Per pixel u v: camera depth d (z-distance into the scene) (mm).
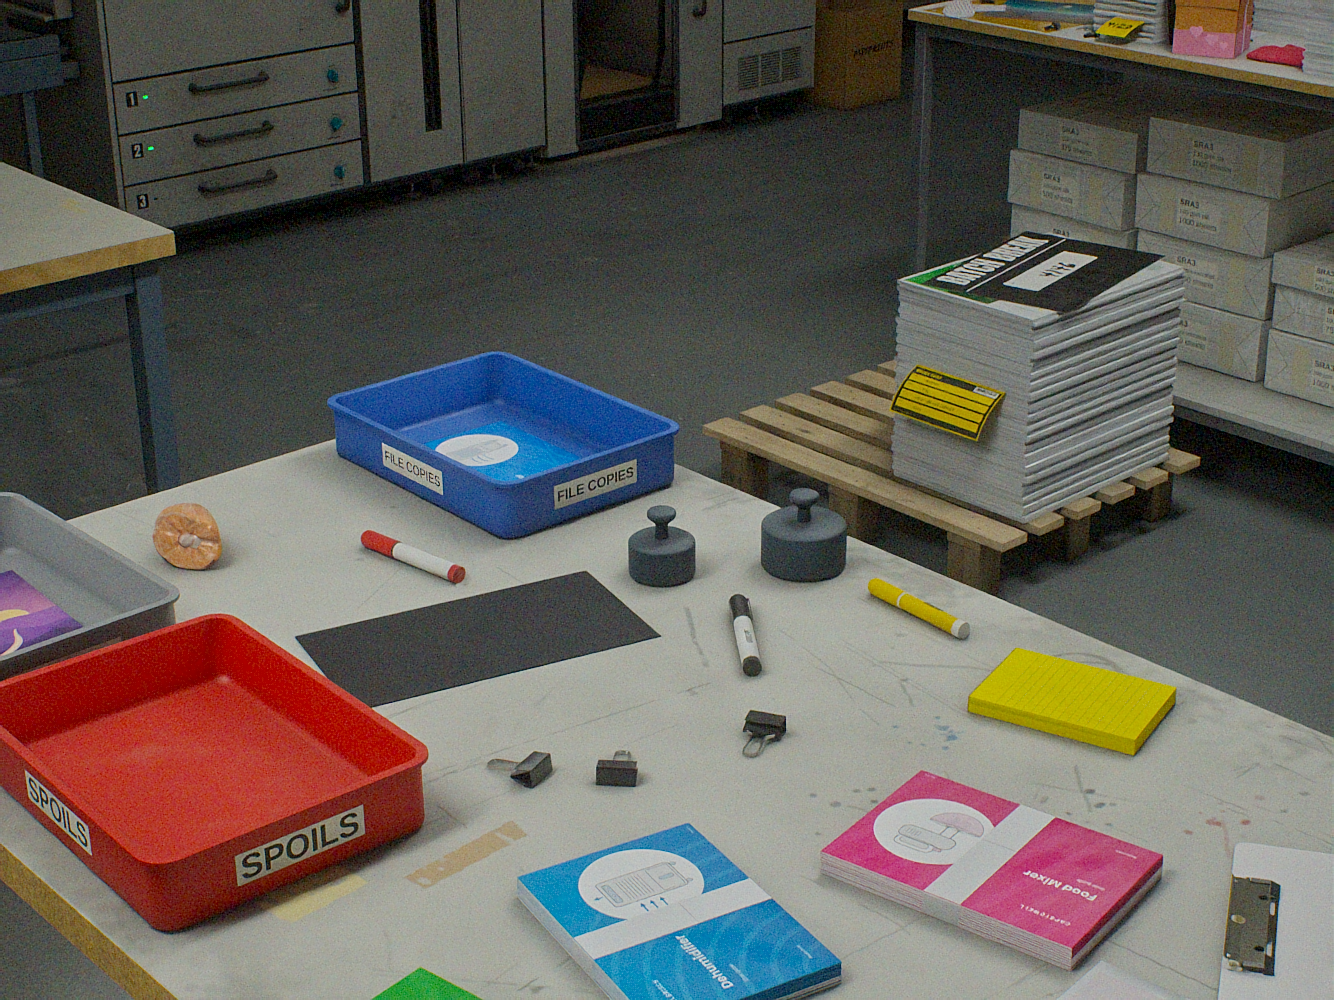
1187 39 4142
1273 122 4384
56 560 2097
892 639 1973
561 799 1723
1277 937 1535
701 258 5941
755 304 5567
